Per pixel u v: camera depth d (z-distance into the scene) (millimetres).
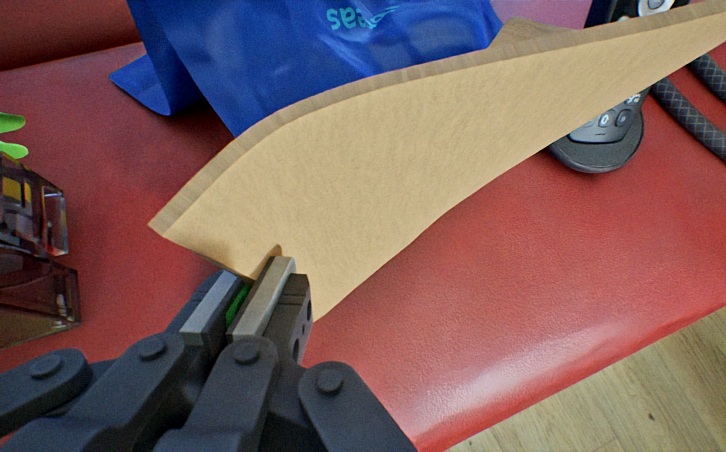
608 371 843
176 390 78
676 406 826
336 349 198
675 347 875
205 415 65
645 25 82
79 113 237
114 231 210
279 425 72
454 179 125
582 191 245
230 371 74
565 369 219
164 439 56
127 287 199
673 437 802
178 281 202
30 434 57
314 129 85
